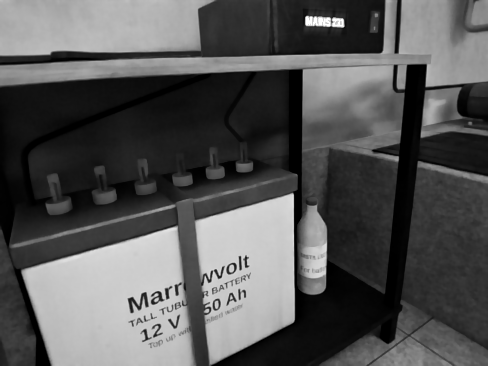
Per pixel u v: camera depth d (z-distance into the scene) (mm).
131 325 575
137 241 544
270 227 692
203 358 668
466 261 843
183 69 405
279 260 729
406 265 1009
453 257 872
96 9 718
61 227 493
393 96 1323
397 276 810
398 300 843
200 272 625
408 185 737
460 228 841
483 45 1605
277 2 534
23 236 468
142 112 826
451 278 888
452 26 1430
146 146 852
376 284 1130
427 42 1361
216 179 681
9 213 679
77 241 489
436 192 880
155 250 565
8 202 673
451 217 857
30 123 705
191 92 880
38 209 568
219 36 703
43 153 733
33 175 733
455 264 870
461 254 851
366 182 1078
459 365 802
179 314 623
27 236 468
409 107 694
